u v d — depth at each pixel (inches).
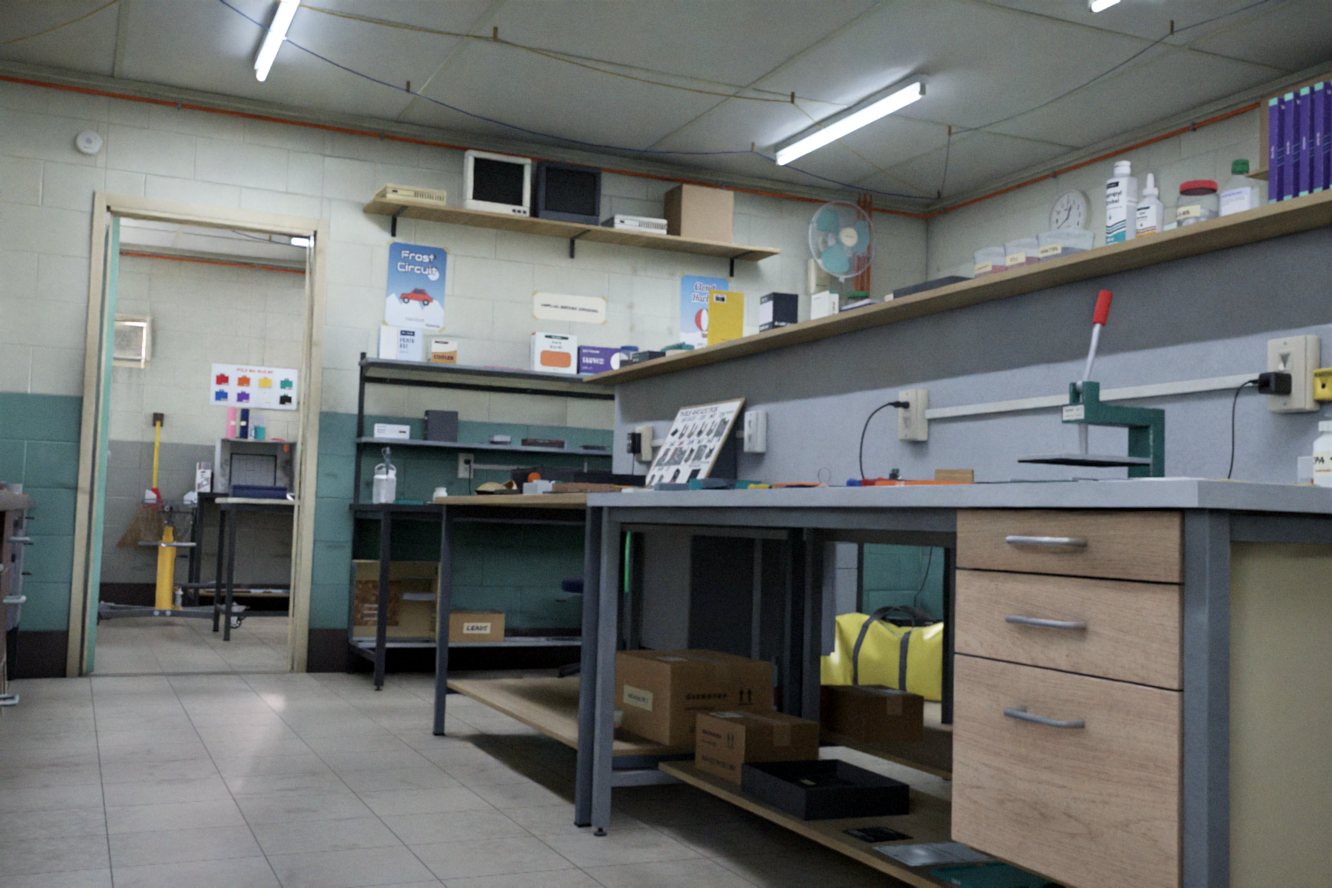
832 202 277.55
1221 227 84.02
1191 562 59.21
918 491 76.31
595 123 246.99
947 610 157.20
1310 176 79.16
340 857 112.47
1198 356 91.50
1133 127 239.67
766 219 283.19
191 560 375.91
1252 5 177.27
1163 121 234.32
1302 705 62.36
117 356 371.01
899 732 138.11
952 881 86.34
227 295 385.35
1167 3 184.19
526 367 259.81
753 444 147.63
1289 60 204.65
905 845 95.99
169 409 377.60
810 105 232.51
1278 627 61.96
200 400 381.08
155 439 373.64
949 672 156.49
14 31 210.15
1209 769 57.91
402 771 150.80
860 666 235.40
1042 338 106.37
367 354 247.25
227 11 198.19
